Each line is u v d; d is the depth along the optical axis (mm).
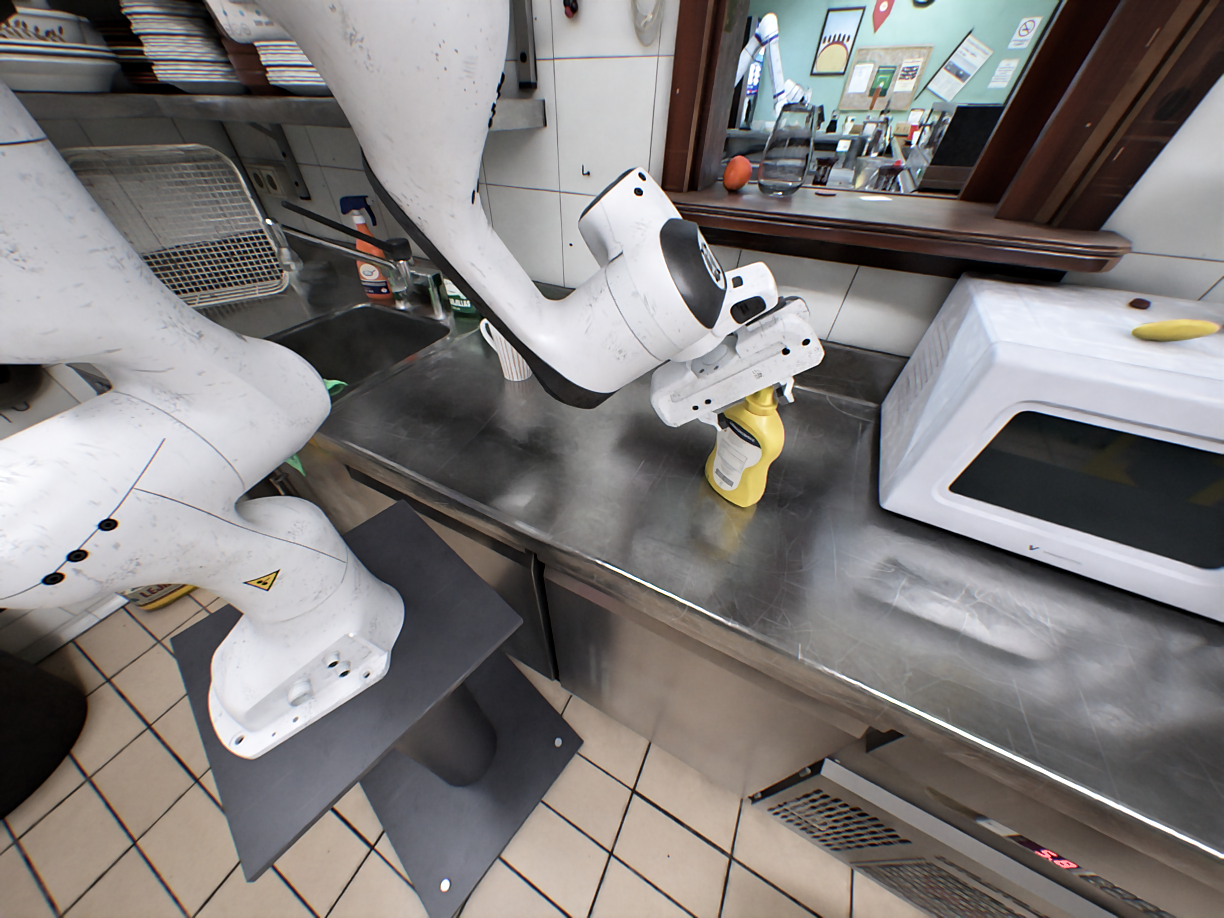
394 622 533
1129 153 480
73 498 238
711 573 516
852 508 599
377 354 1290
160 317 254
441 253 267
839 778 618
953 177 1413
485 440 711
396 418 758
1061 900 526
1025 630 463
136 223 1133
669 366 499
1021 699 410
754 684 554
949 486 519
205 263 1276
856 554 539
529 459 675
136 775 1024
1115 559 468
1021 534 503
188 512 287
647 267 285
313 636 436
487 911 856
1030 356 405
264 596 377
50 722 1017
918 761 476
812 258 695
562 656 900
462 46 179
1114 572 477
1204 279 523
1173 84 441
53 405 1108
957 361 499
